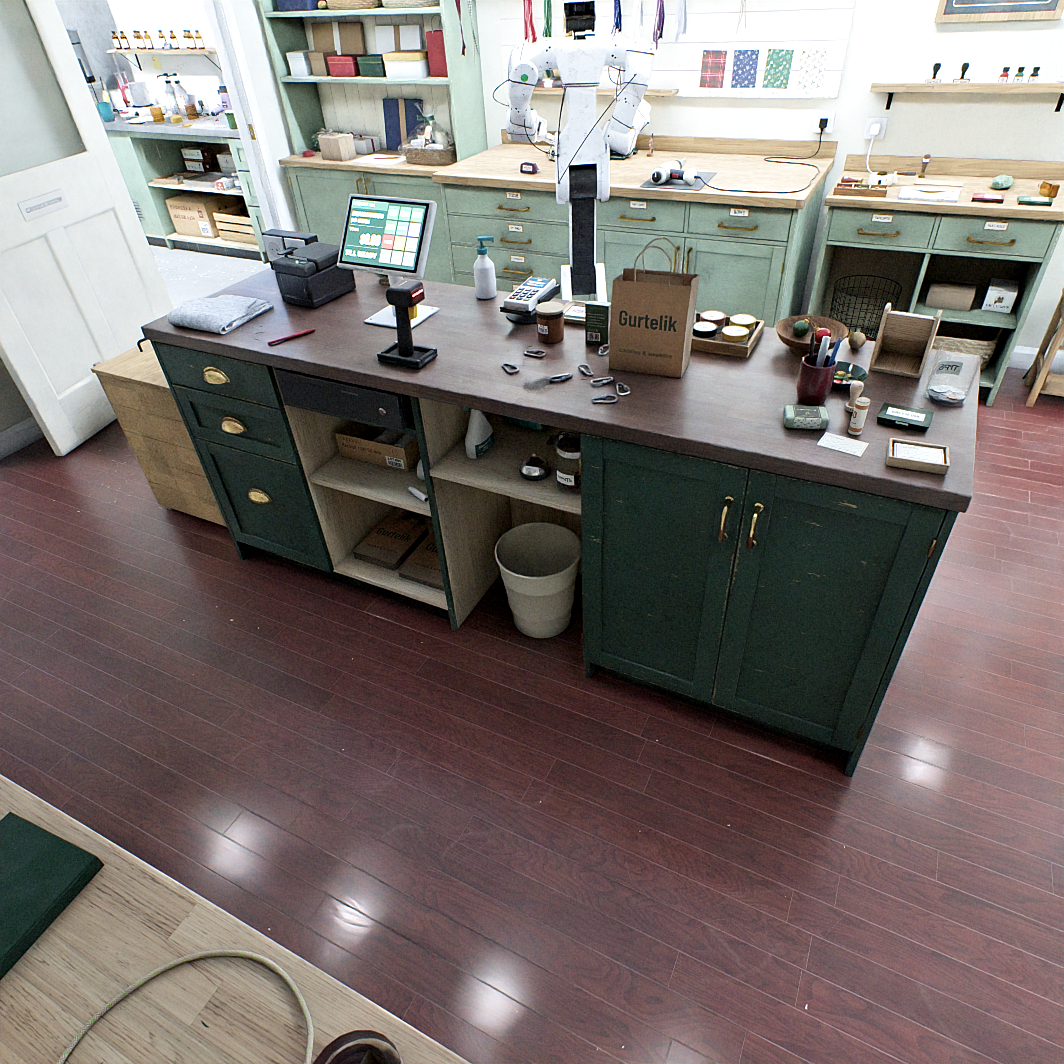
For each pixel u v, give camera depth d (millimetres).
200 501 2784
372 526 2601
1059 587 2369
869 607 1544
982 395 3317
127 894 823
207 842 1820
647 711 2063
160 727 2107
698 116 3554
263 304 2181
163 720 2126
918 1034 1432
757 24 3220
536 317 2015
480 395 1682
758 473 1466
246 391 2080
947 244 2993
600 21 3491
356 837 1809
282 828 1839
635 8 3321
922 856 1703
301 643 2341
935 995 1482
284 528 2440
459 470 1945
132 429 2699
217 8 3810
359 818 1849
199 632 2404
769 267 3134
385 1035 702
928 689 2076
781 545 1554
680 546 1685
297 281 2121
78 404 3374
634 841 1764
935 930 1577
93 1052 705
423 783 1918
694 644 1857
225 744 2048
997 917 1592
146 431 2662
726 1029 1452
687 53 3404
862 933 1579
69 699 2208
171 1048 704
